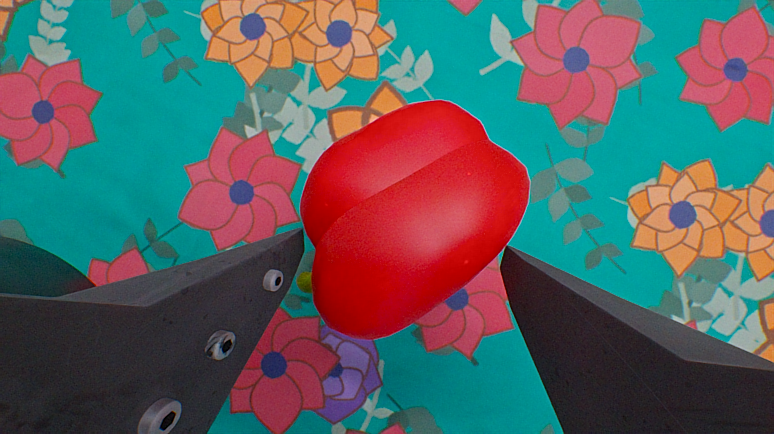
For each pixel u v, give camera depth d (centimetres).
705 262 14.0
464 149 8.0
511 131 14.1
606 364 5.4
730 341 14.0
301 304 14.5
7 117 14.8
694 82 13.9
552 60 14.1
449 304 14.3
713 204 13.9
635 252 14.1
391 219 7.2
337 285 7.3
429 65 14.2
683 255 14.0
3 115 14.8
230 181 14.5
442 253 7.1
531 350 7.7
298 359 14.6
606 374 5.3
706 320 14.0
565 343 6.4
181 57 14.5
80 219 14.8
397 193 7.6
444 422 14.4
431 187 7.5
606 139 14.0
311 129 14.4
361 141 8.1
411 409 14.5
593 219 14.1
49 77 14.7
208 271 5.8
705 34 13.9
